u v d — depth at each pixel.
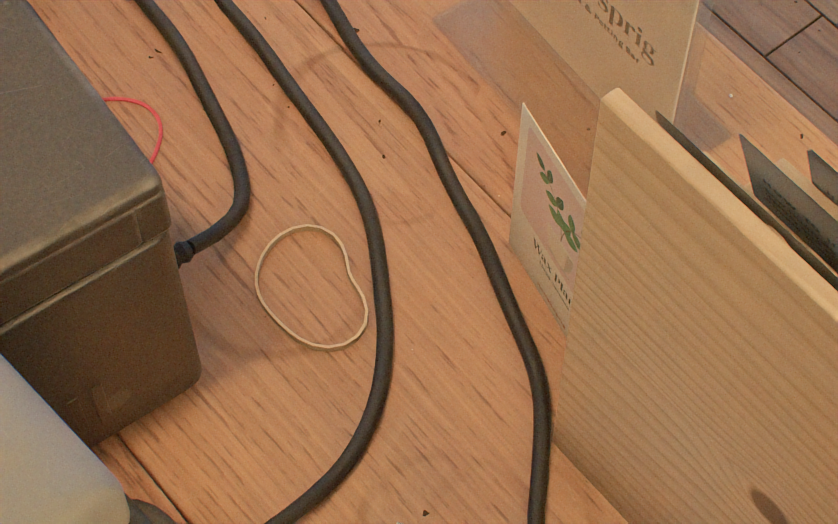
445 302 0.660
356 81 0.709
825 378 0.442
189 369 0.626
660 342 0.508
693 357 0.496
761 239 0.432
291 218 0.678
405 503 0.621
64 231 0.519
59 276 0.533
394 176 0.687
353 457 0.624
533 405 0.635
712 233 0.446
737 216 0.435
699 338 0.486
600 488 0.619
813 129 0.697
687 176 0.441
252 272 0.666
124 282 0.557
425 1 0.728
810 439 0.468
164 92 0.707
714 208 0.438
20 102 0.541
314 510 0.620
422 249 0.671
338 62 0.713
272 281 0.664
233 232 0.675
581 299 0.537
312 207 0.680
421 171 0.688
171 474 0.626
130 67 0.713
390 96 0.708
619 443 0.580
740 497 0.526
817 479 0.478
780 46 1.856
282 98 0.705
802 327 0.436
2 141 0.533
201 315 0.657
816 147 0.693
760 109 0.701
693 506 0.559
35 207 0.522
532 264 0.655
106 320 0.567
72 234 0.521
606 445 0.590
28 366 0.560
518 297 0.661
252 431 0.634
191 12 0.726
